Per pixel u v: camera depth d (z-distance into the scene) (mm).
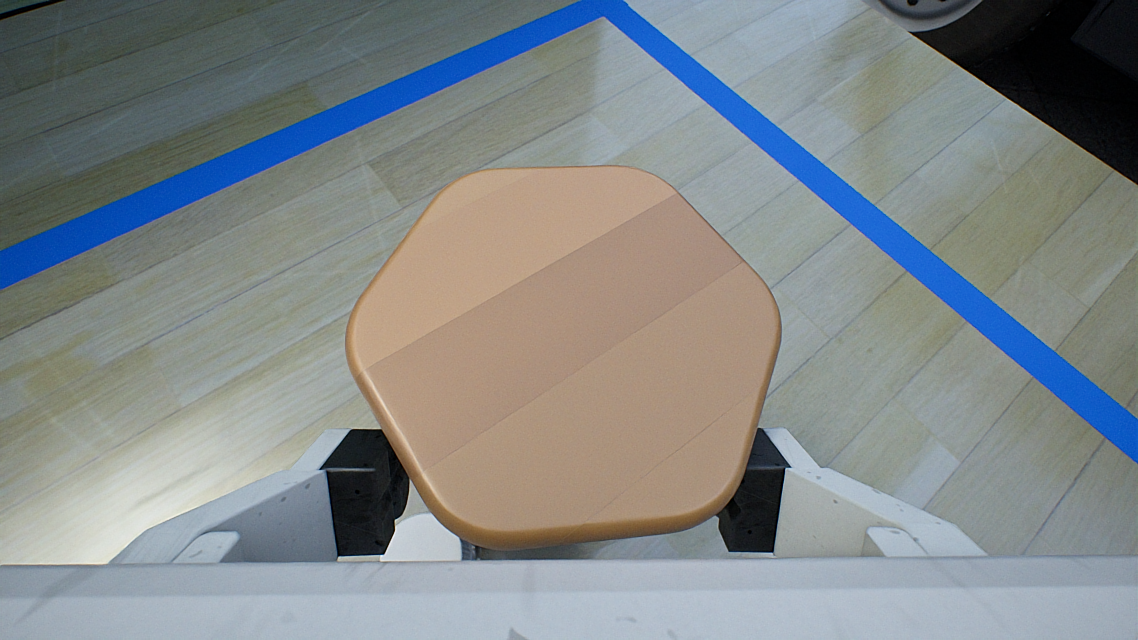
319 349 303
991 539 283
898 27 485
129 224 330
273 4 433
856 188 391
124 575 54
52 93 373
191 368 292
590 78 422
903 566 56
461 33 435
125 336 297
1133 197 409
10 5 405
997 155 418
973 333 341
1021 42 1841
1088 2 1532
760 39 462
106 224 329
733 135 406
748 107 421
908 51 470
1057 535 287
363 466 89
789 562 57
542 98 408
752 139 405
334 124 380
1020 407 320
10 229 322
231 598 50
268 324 307
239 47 408
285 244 332
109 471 265
